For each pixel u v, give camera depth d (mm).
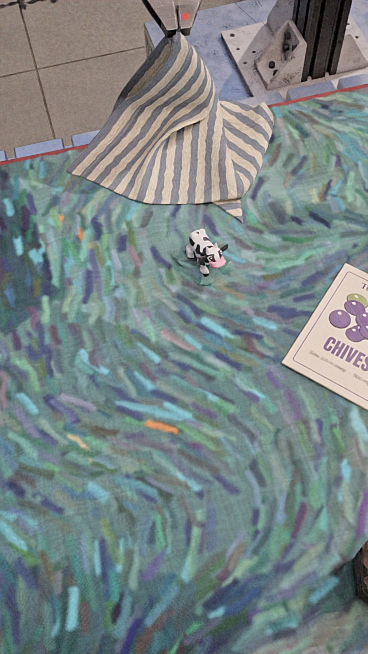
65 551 459
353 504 471
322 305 546
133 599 443
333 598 441
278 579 448
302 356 524
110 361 529
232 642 429
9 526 468
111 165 626
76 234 590
